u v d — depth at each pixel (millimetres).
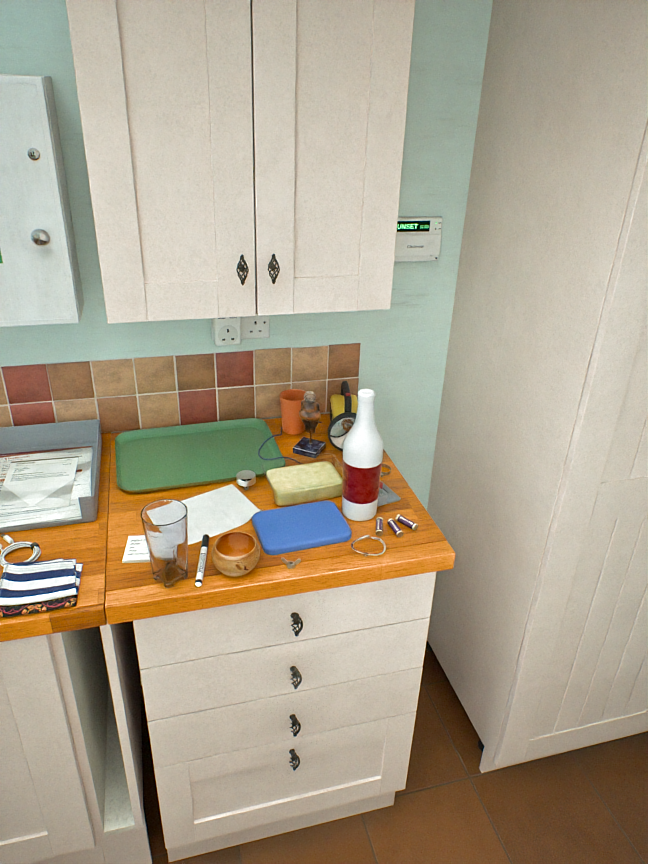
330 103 1214
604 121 1129
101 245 1215
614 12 1082
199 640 1234
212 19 1096
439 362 1827
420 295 1715
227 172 1214
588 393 1243
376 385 1807
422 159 1550
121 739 1326
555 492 1377
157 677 1249
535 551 1475
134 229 1217
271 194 1254
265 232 1284
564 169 1246
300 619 1240
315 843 1674
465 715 2033
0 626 1069
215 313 1333
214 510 1369
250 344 1651
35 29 1239
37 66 1266
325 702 1415
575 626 1578
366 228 1335
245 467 1525
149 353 1592
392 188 1311
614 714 1814
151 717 1295
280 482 1414
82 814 1370
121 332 1549
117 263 1237
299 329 1668
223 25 1105
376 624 1344
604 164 1139
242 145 1200
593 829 1731
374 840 1686
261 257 1305
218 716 1345
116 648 1254
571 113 1211
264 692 1349
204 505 1384
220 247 1274
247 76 1150
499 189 1476
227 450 1593
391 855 1654
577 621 1571
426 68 1458
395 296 1697
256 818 1544
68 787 1321
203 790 1456
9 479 1436
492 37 1445
